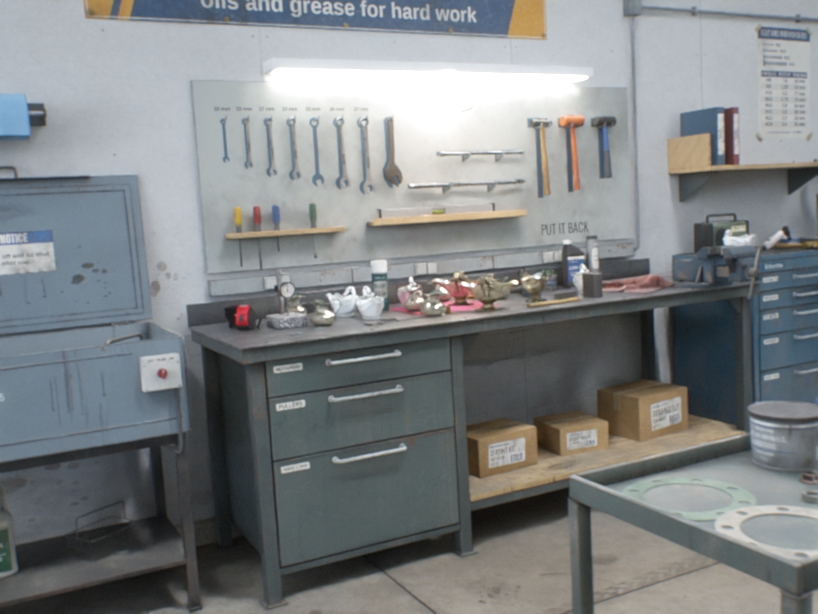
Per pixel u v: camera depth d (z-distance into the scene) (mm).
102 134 3218
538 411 4236
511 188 4041
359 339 2940
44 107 3114
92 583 2736
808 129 4977
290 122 3489
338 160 3632
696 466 1591
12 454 2582
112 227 3221
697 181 4432
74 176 3143
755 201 4824
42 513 3216
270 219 3514
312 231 3536
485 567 3109
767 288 4081
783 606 1102
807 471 1484
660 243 4523
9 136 2941
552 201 4154
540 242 4139
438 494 3158
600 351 4389
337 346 2905
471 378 4044
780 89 4847
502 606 2799
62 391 2635
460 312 3326
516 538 3363
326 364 2915
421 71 3664
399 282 3833
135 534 3031
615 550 3193
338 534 2983
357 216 3691
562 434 3652
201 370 3453
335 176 3631
